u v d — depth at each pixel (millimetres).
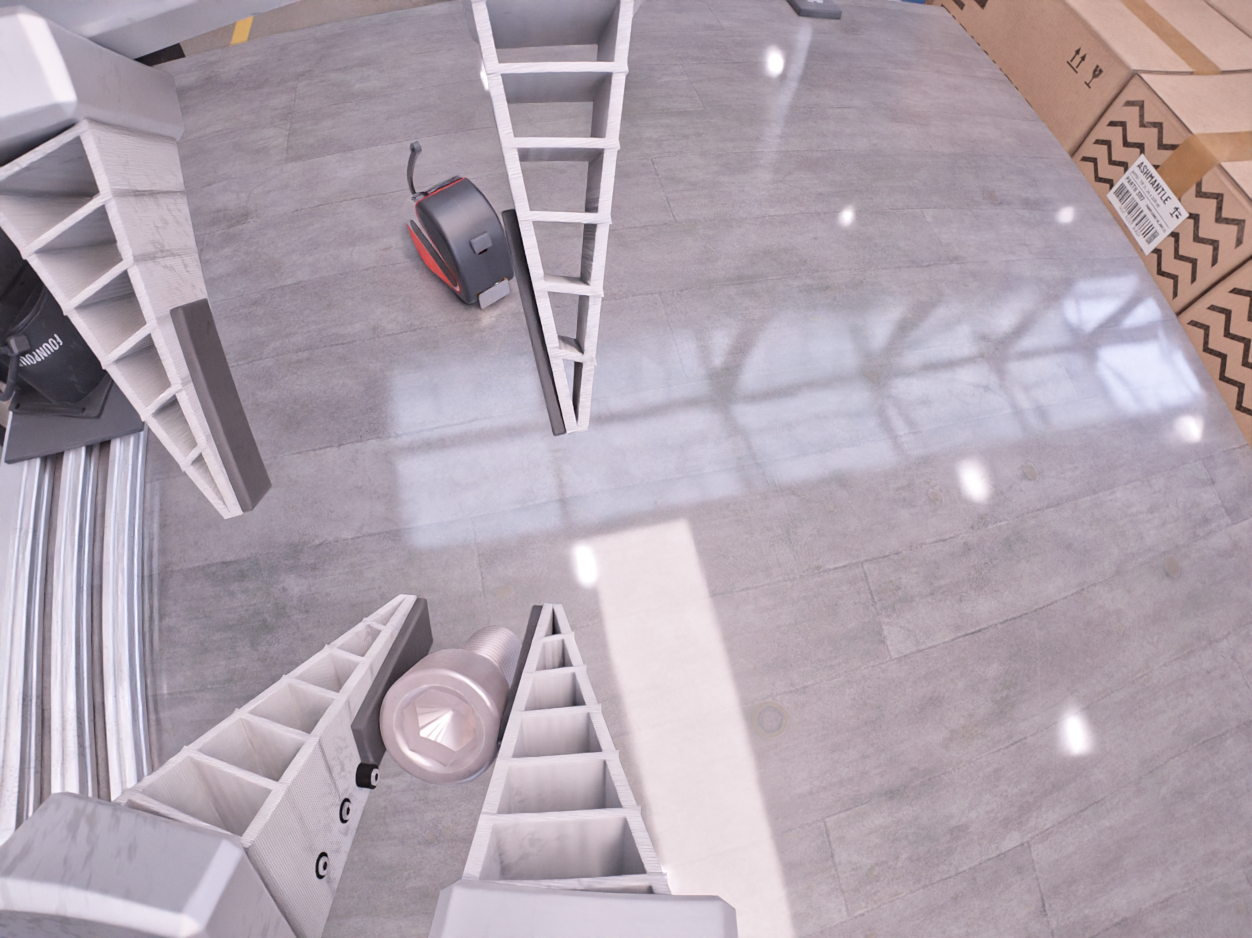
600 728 79
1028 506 437
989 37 783
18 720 310
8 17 54
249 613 372
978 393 472
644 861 59
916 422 457
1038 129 634
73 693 321
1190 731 375
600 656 380
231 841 53
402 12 626
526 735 82
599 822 65
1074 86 670
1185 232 582
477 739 87
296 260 477
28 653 331
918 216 543
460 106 558
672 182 532
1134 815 351
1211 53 626
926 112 615
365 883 318
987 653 393
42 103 58
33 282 319
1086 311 522
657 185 529
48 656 345
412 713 91
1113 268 551
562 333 464
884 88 624
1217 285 559
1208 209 550
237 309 457
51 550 373
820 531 419
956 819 350
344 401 432
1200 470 465
